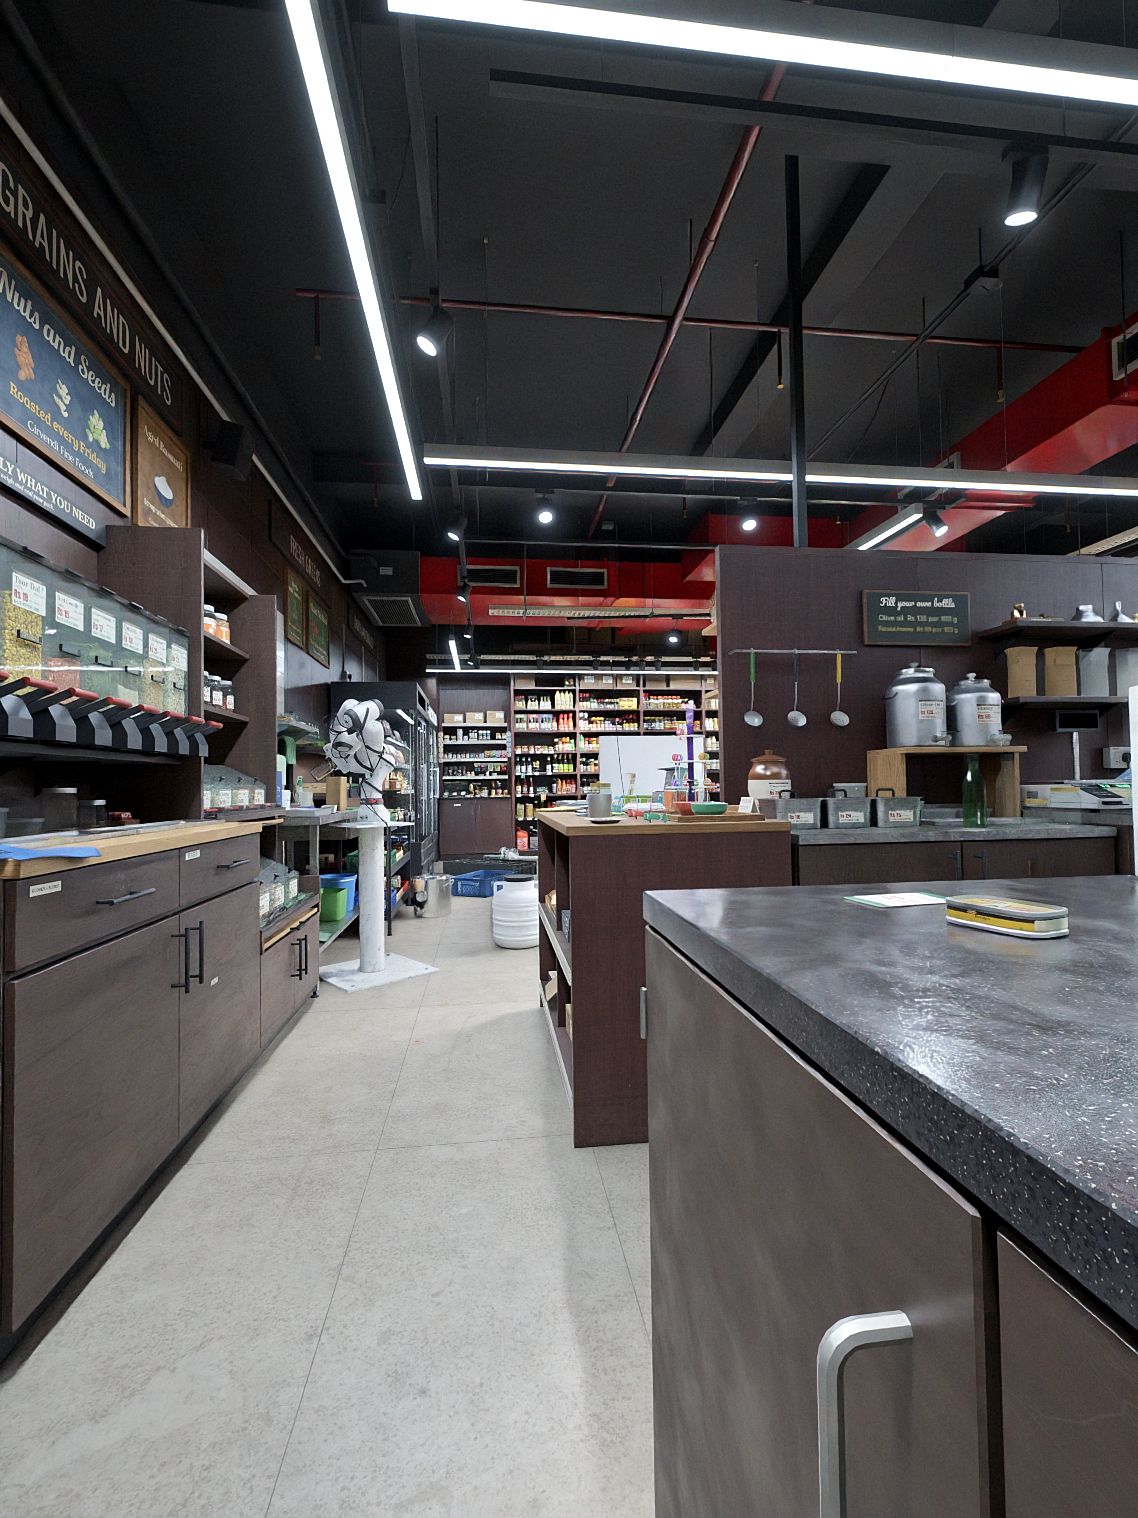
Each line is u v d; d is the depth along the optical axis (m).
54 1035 1.215
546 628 9.645
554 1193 1.616
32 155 1.947
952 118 2.421
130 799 2.261
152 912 1.575
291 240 3.179
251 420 3.841
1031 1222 0.197
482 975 3.498
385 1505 0.918
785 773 2.353
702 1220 0.503
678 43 1.374
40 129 2.023
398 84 2.278
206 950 1.875
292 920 2.785
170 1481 0.954
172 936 1.666
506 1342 1.184
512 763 9.113
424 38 2.140
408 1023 2.799
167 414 2.775
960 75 1.444
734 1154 0.436
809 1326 0.335
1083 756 2.707
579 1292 1.299
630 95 1.586
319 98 1.474
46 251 2.013
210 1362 1.151
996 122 2.438
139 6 2.042
